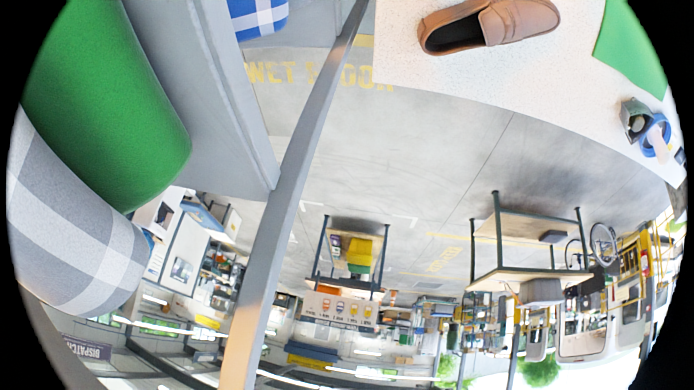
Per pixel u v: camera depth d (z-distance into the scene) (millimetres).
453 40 409
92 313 115
